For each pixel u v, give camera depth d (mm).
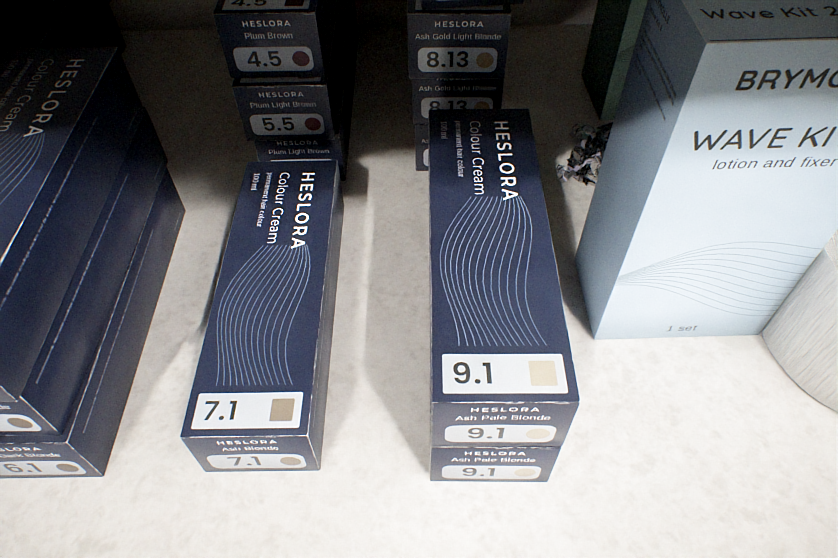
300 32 319
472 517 264
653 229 254
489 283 249
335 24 375
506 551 256
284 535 261
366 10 519
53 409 245
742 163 228
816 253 268
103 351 279
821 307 272
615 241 280
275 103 344
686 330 313
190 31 512
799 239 261
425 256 356
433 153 299
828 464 276
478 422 229
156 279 337
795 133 217
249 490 273
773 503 266
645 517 263
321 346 286
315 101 344
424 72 334
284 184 341
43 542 261
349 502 269
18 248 220
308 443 255
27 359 224
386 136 424
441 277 251
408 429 290
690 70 200
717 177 233
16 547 260
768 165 229
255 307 290
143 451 285
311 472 278
